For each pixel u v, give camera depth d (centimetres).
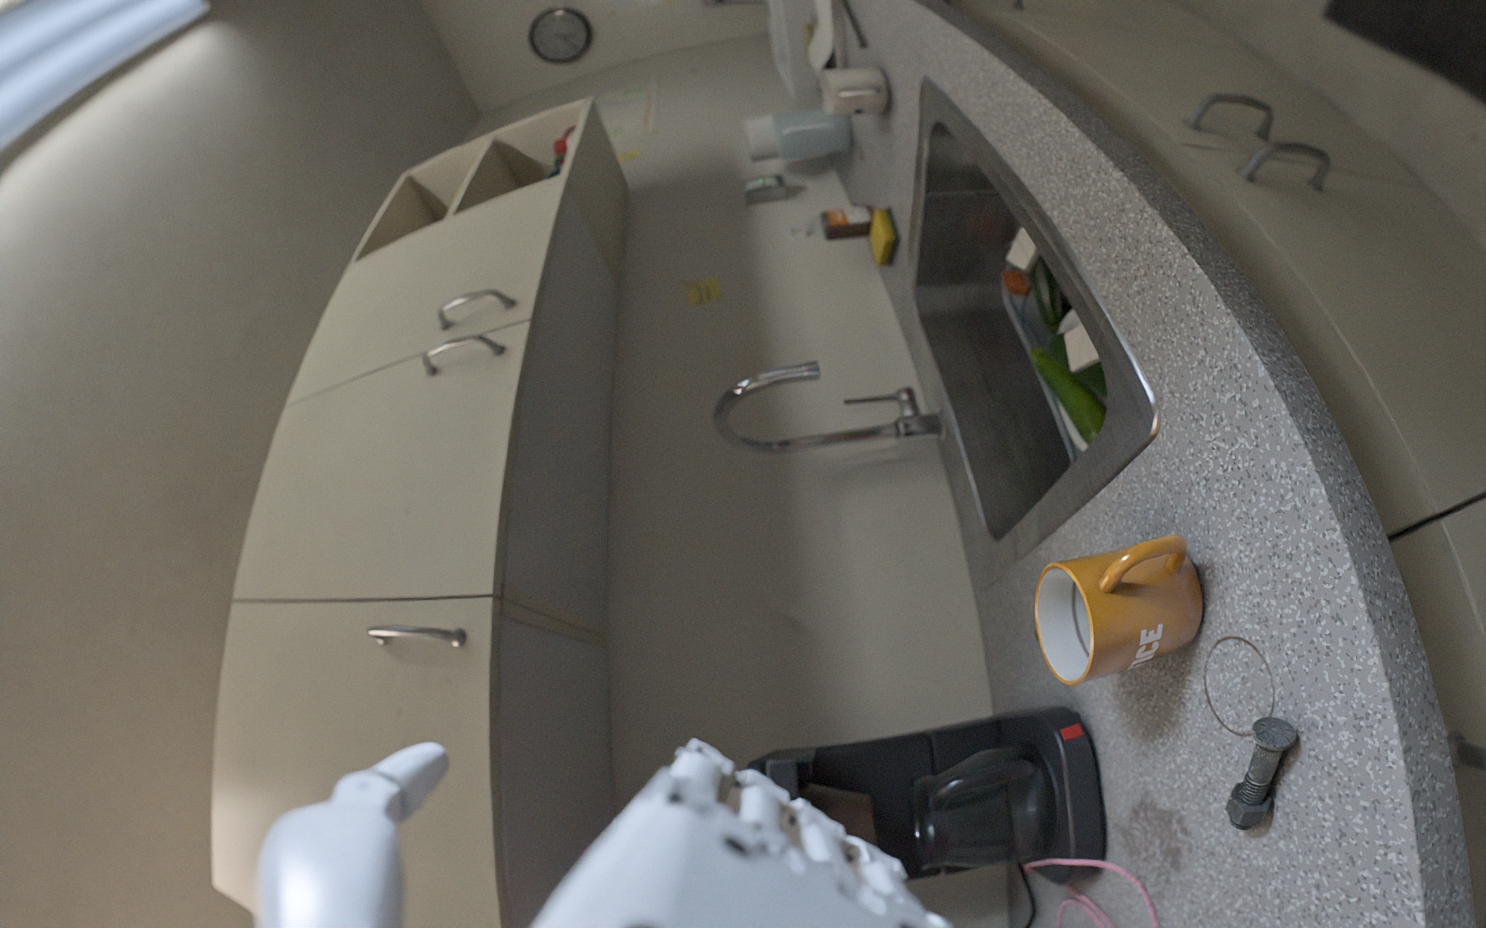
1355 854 8.0
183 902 43.4
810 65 116.2
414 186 116.9
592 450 86.3
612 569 85.6
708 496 88.0
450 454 60.6
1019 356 72.9
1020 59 31.3
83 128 38.2
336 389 73.9
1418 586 11.7
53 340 41.1
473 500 56.7
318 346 82.5
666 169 136.5
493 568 52.3
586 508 80.3
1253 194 25.3
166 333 66.7
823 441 79.0
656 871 5.8
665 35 183.8
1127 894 24.9
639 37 183.4
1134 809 26.7
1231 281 18.1
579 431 81.7
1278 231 23.2
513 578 55.6
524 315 68.9
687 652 77.3
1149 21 44.6
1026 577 51.4
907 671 69.5
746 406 94.2
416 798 8.9
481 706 45.8
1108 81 35.2
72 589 43.2
